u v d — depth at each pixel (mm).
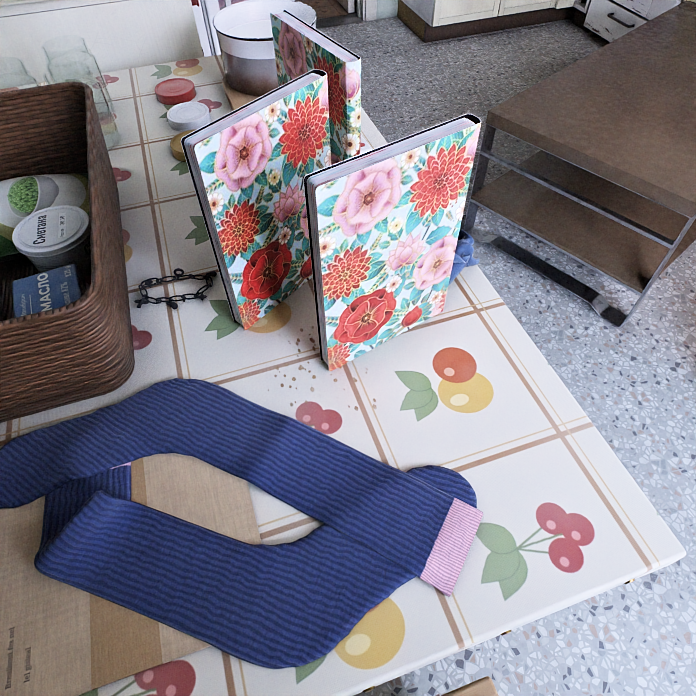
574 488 424
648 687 954
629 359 1425
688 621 1020
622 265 1427
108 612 369
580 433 455
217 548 392
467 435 456
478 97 2376
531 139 1368
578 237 1504
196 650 353
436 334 529
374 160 354
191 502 419
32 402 458
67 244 508
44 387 446
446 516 403
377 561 387
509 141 2136
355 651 354
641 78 1522
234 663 351
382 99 2382
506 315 544
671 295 1573
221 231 435
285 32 518
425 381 493
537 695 950
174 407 471
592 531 402
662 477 1209
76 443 443
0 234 575
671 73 1538
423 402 478
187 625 359
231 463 435
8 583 383
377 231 398
